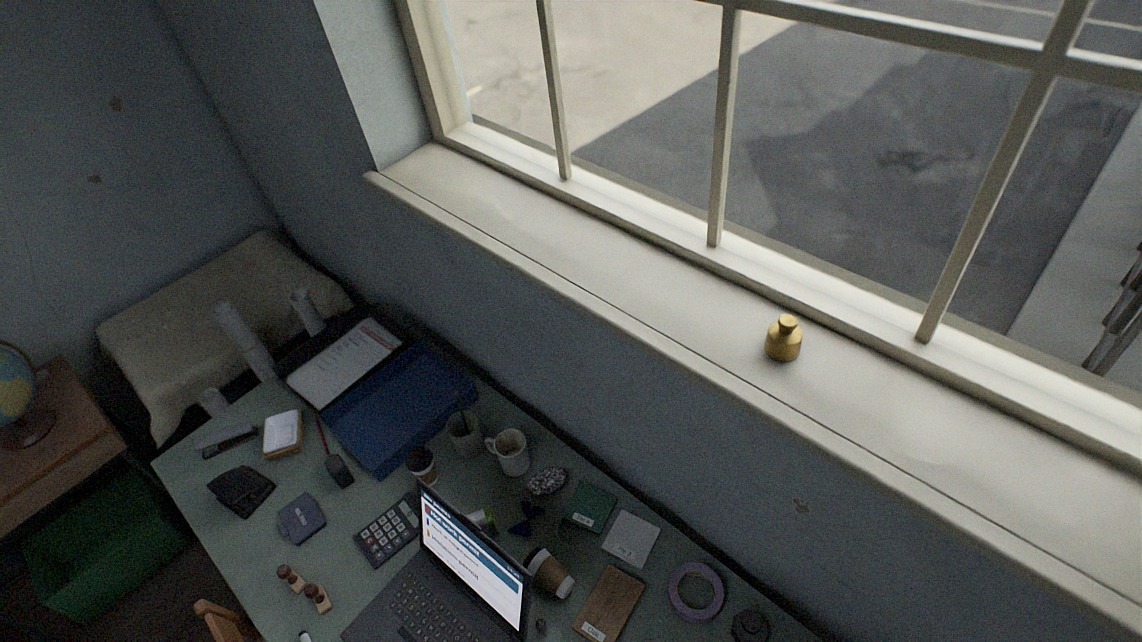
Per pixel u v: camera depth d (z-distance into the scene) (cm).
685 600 127.3
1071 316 114.1
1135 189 135.6
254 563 143.1
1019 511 76.5
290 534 145.3
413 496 150.4
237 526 150.1
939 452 82.9
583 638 124.5
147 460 251.8
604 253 117.8
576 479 148.7
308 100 151.1
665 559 133.4
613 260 116.2
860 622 113.7
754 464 107.0
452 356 193.4
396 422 165.6
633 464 143.9
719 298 106.6
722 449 111.6
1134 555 71.7
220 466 162.7
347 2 124.1
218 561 144.5
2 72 171.3
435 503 125.4
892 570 97.1
